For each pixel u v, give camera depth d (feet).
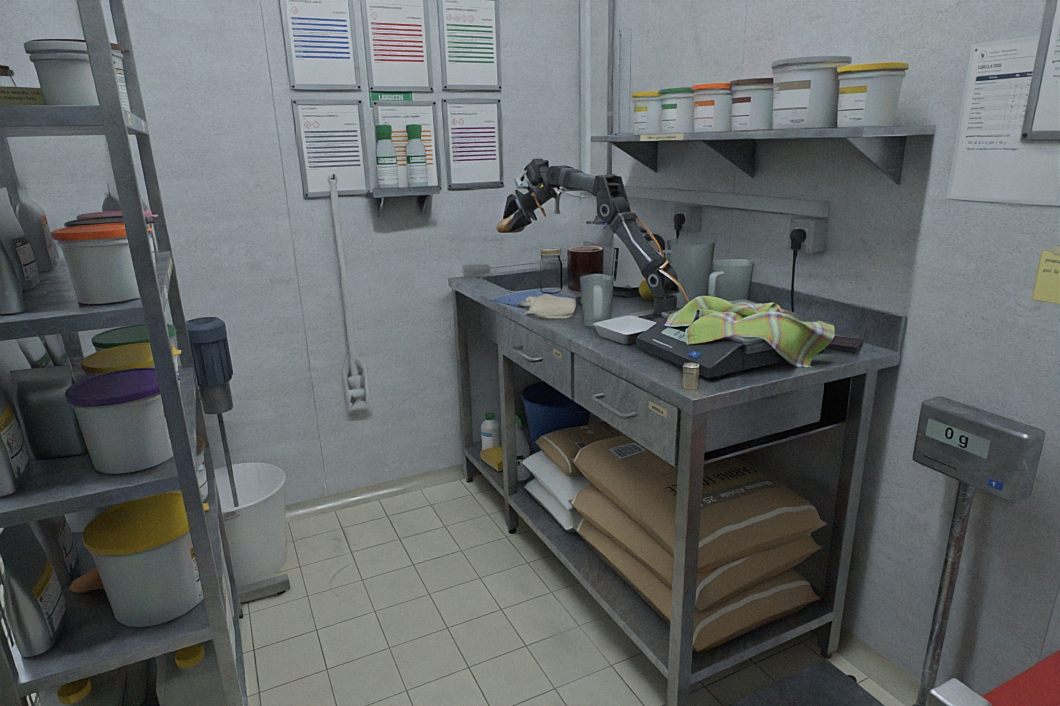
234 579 6.726
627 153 7.482
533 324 6.503
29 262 4.250
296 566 7.693
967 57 4.514
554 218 9.286
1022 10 4.180
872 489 5.755
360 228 8.155
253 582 7.374
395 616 6.835
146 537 4.250
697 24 6.767
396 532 8.313
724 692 5.794
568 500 6.919
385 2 7.573
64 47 3.357
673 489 5.654
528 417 8.828
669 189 7.473
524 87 8.589
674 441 4.717
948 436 4.614
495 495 9.118
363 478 9.070
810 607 5.983
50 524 4.692
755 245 6.532
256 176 7.495
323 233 7.979
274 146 7.494
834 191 5.624
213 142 7.221
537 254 9.320
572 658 6.219
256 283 7.799
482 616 6.801
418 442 9.291
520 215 7.155
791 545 5.653
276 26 7.189
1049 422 4.415
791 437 5.232
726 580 5.346
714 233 7.030
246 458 8.297
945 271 4.881
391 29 7.677
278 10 7.157
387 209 8.237
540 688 5.889
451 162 8.403
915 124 4.908
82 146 6.725
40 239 4.781
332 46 7.455
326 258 8.073
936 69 4.710
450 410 9.377
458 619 6.768
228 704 4.561
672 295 6.284
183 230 7.321
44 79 3.418
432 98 8.116
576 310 6.827
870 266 5.429
